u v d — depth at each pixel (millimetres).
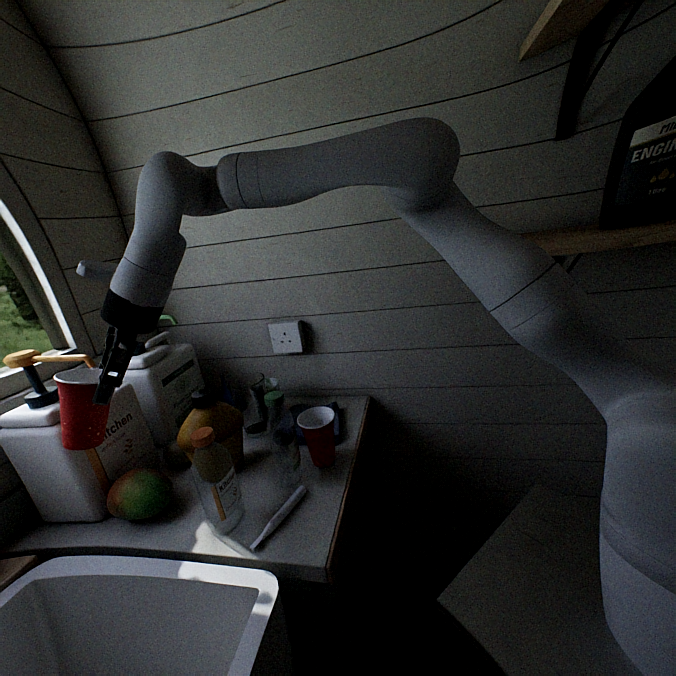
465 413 967
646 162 598
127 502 647
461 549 1143
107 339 508
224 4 754
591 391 443
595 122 692
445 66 705
